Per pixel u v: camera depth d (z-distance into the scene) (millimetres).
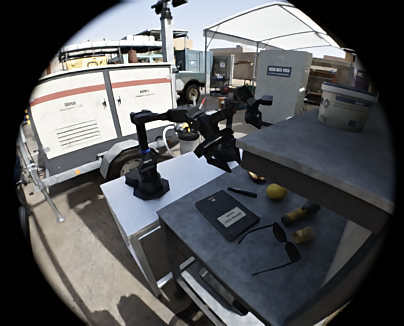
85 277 1186
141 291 1143
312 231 520
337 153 205
